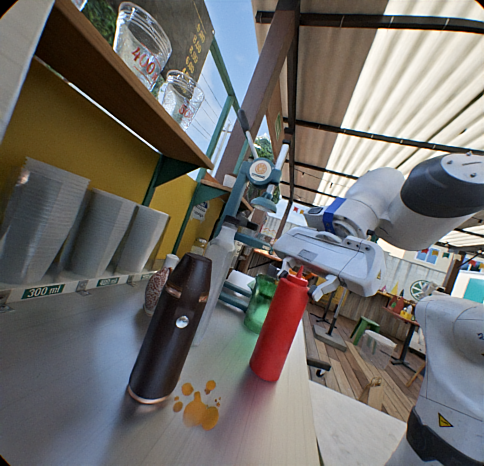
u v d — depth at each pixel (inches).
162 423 7.84
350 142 113.01
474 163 10.43
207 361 12.18
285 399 11.42
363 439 18.69
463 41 58.47
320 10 62.59
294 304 12.38
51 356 9.00
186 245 38.19
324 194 191.89
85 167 17.56
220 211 47.38
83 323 11.62
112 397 8.14
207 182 34.07
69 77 13.91
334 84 82.32
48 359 8.82
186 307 8.28
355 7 58.61
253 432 8.81
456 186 10.31
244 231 24.08
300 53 76.57
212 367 11.82
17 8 2.65
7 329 9.64
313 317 161.57
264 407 10.33
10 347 8.82
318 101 92.67
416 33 60.01
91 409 7.49
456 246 197.03
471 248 180.49
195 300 8.42
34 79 13.33
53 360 8.85
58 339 9.98
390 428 21.57
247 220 41.02
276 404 10.81
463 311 15.26
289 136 105.36
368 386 61.63
